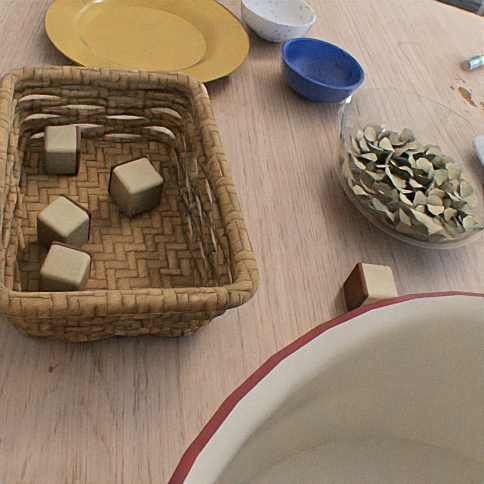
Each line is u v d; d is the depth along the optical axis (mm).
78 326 306
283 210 438
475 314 156
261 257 403
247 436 121
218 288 301
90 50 486
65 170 391
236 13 622
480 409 195
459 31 774
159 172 421
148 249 373
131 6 568
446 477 200
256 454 171
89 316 281
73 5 525
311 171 476
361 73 534
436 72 660
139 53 516
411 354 166
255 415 121
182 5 577
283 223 429
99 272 352
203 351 344
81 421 296
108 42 517
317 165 483
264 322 368
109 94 406
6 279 303
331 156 496
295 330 370
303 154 487
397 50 668
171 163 428
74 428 292
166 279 362
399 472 198
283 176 463
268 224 425
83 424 295
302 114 525
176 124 427
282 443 181
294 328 371
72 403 301
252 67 556
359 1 737
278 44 599
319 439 194
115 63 481
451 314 154
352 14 701
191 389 326
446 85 645
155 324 313
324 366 138
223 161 363
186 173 409
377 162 473
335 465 195
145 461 291
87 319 294
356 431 200
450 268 445
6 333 316
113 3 558
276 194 447
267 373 125
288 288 391
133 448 294
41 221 333
